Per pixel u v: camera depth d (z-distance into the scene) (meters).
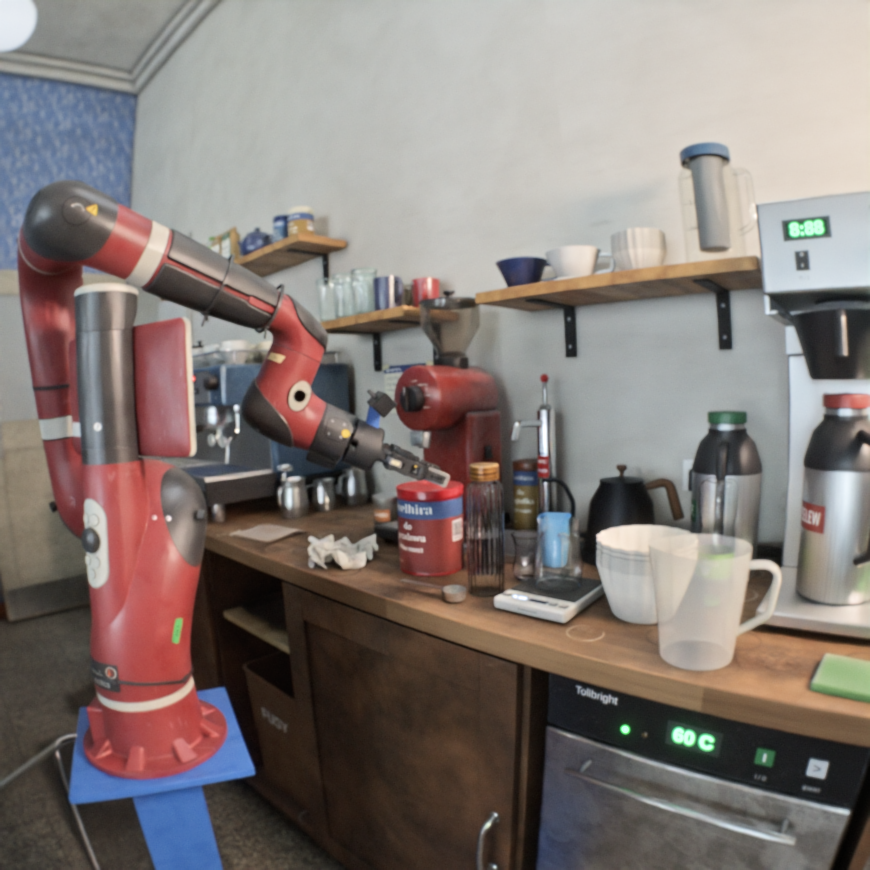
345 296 1.942
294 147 2.098
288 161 2.131
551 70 1.303
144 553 0.655
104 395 0.627
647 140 1.160
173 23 2.750
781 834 0.515
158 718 0.640
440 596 0.978
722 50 0.995
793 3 0.857
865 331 0.620
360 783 1.114
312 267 2.062
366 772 1.094
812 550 0.704
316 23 1.957
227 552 1.393
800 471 0.838
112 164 3.344
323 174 1.980
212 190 2.599
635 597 0.781
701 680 0.607
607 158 1.237
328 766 1.195
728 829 0.556
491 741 0.838
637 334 1.243
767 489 1.061
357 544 1.254
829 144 0.882
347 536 1.428
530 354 1.451
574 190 1.310
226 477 1.611
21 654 2.492
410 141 1.670
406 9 1.623
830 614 0.650
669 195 1.146
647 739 0.687
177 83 2.909
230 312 0.781
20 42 1.599
